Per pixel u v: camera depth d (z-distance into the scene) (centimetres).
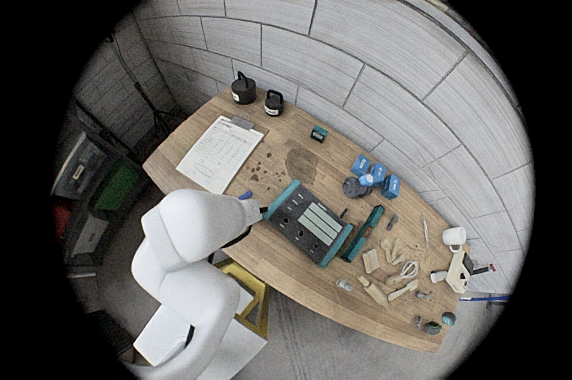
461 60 17.1
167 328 32.9
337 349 101.7
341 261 45.4
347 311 40.2
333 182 53.6
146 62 84.8
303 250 41.5
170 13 40.3
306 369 91.9
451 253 51.4
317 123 61.4
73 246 56.4
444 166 41.5
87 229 70.5
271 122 58.4
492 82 14.3
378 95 40.2
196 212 12.1
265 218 42.4
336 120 59.2
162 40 62.2
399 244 48.5
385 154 57.1
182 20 43.9
